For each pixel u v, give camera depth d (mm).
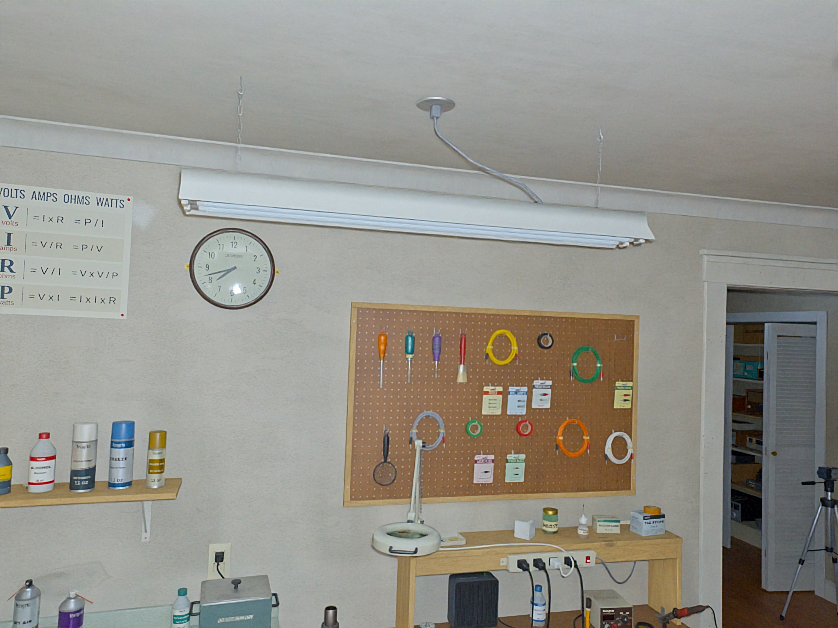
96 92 1684
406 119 1789
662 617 2287
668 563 2443
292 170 2205
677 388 2642
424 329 2321
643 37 1264
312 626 2216
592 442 2507
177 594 2097
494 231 1723
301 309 2218
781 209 2756
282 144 2081
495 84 1518
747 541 5896
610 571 2542
